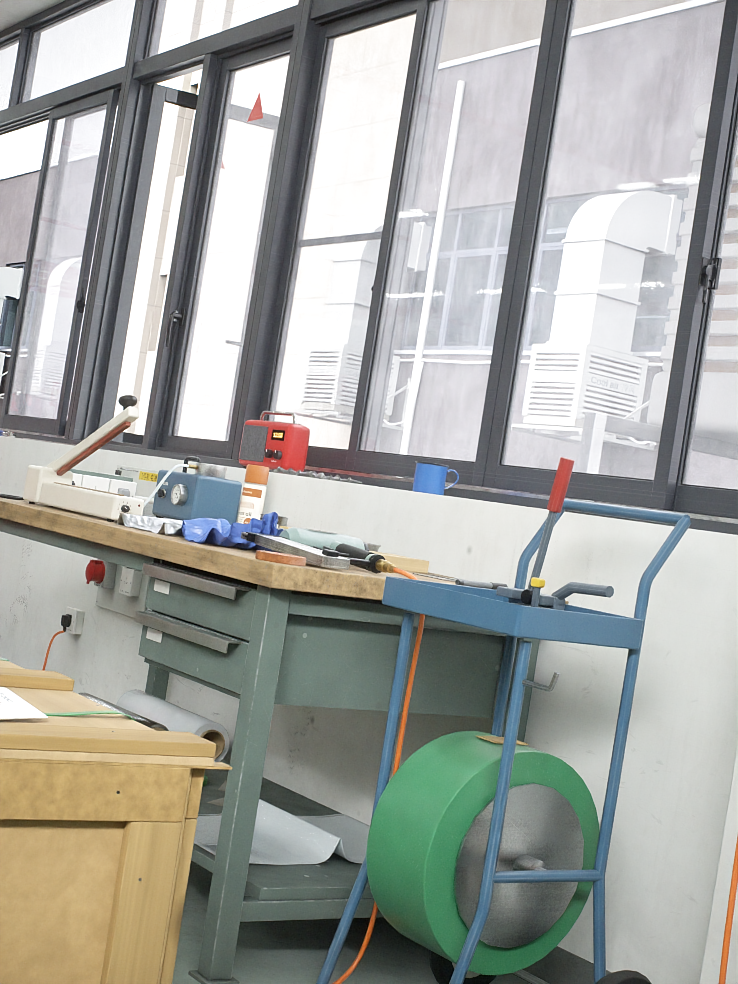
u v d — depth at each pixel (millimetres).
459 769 2688
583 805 2809
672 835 2970
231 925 2914
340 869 3212
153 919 1568
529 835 2718
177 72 5888
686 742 2974
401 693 2864
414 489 3901
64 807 1501
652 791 3029
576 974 3124
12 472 6030
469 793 2652
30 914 1506
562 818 2760
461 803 2644
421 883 2616
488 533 3558
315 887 3031
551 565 3365
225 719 4425
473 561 3590
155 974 1574
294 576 2874
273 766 4181
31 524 3823
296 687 3015
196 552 3099
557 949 3179
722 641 2934
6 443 6125
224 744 4159
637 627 2697
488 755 2707
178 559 3158
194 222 5600
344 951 3256
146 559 3354
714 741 2916
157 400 5589
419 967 3224
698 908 2891
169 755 1564
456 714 3250
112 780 1529
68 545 3706
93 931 1546
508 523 3504
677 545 3064
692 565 3024
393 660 3144
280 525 4148
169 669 3231
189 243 5596
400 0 4688
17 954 1501
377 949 3309
